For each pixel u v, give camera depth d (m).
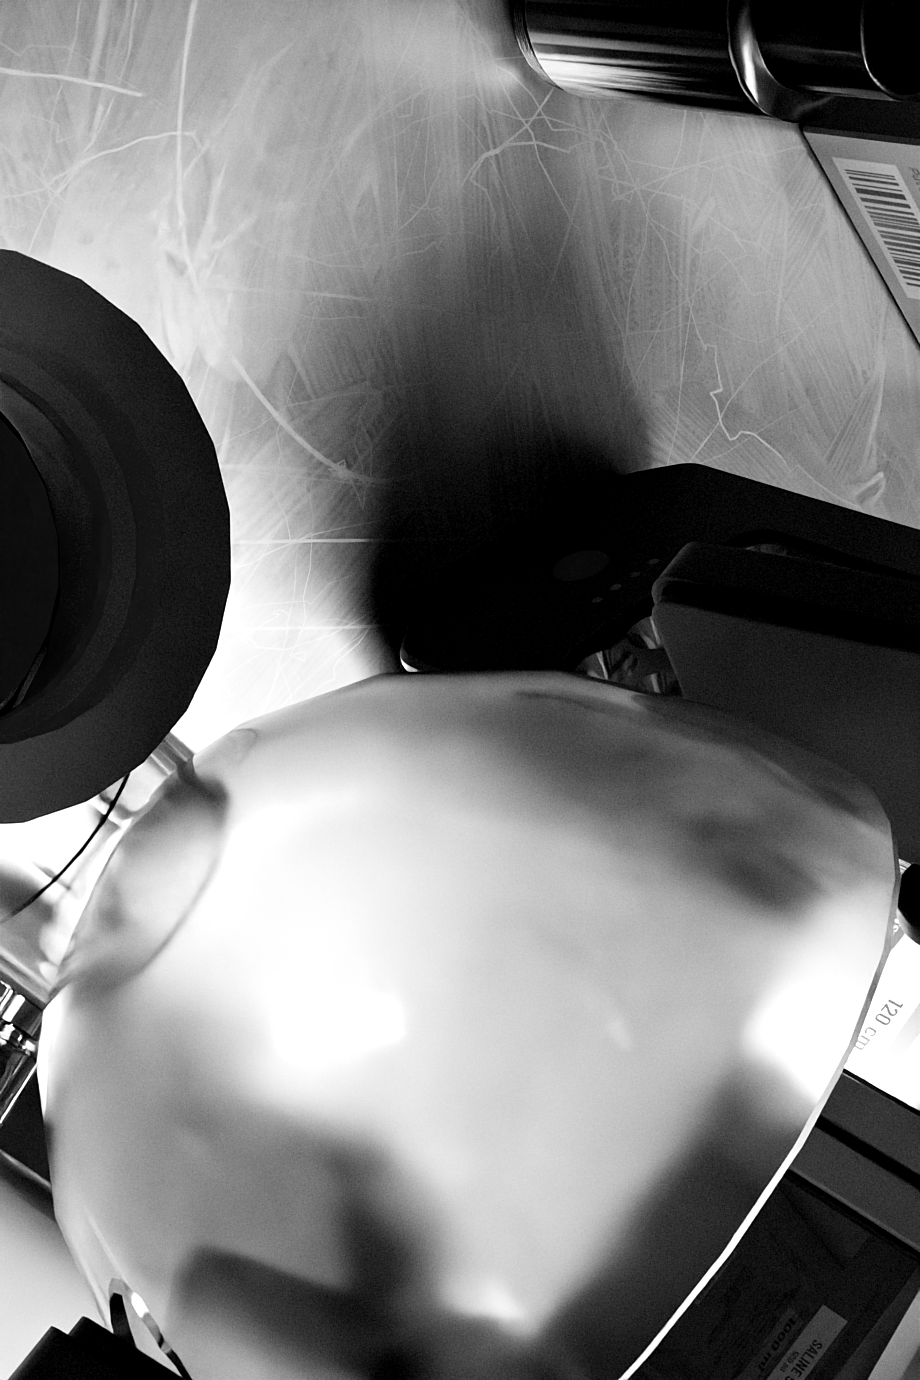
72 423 0.136
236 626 0.459
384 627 0.484
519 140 0.467
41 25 0.391
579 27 0.437
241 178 0.427
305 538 0.463
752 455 0.543
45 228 0.404
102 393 0.132
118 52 0.402
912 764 0.182
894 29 0.414
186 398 0.136
